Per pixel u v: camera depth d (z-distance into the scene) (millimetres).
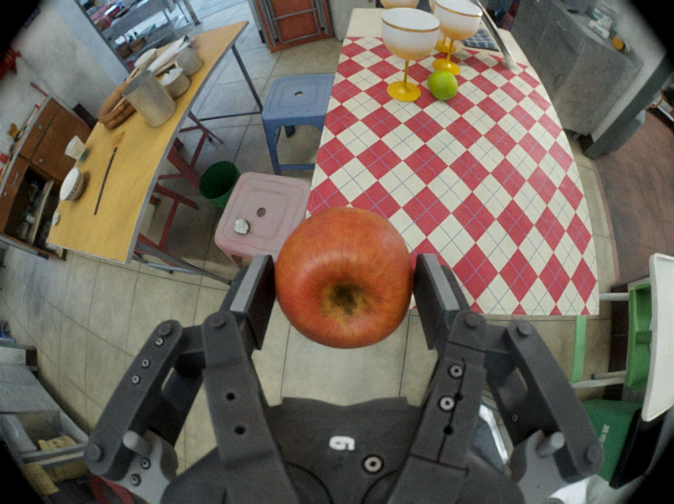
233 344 70
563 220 395
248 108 1526
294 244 102
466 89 509
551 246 385
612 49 497
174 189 1404
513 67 532
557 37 782
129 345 1150
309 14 1478
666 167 1056
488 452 643
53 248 1336
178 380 76
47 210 1406
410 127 485
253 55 1748
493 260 394
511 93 499
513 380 72
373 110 507
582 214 392
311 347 1073
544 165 433
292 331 1101
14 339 1271
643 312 427
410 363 1010
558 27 710
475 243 405
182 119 591
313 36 1664
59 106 1026
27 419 558
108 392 1072
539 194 416
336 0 1281
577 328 706
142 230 1353
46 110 912
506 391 69
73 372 1126
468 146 460
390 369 1012
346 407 56
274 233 748
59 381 1110
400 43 356
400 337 1047
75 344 1187
